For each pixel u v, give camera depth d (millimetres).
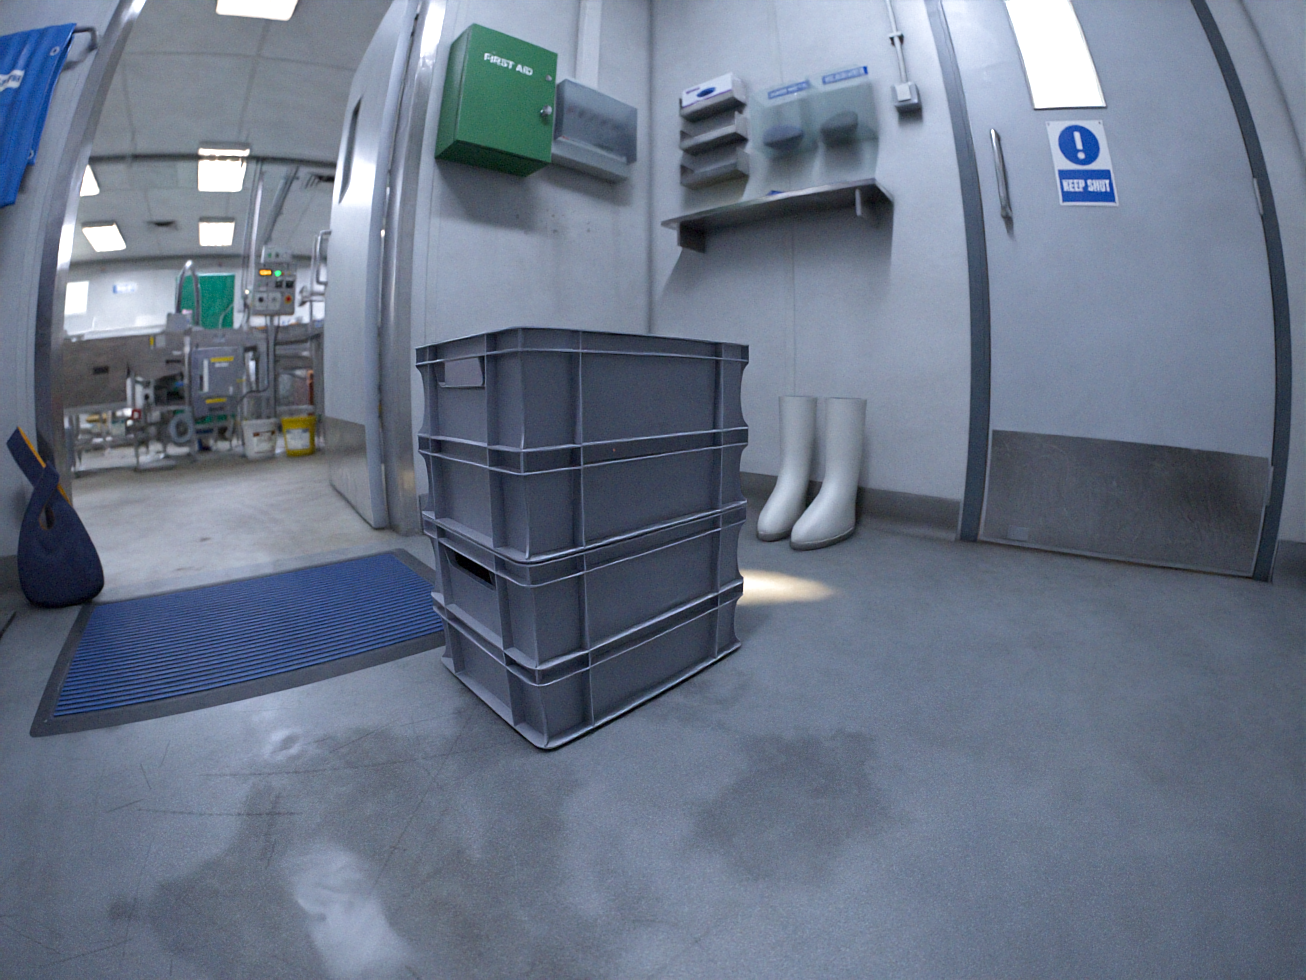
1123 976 135
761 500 1810
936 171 1261
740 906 335
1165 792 309
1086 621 763
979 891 296
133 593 773
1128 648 631
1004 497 1257
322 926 252
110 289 5095
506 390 534
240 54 2190
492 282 1558
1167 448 913
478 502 611
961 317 1290
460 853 382
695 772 527
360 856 347
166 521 1360
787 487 1508
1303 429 586
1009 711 560
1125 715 470
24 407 560
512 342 518
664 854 403
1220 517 800
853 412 1375
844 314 1539
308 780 433
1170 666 537
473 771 508
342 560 1166
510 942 288
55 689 366
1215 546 810
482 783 490
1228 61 494
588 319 1859
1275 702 324
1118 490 1022
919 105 1223
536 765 531
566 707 590
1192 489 863
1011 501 1243
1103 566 1017
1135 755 390
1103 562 1043
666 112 1911
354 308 1502
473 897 330
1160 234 844
